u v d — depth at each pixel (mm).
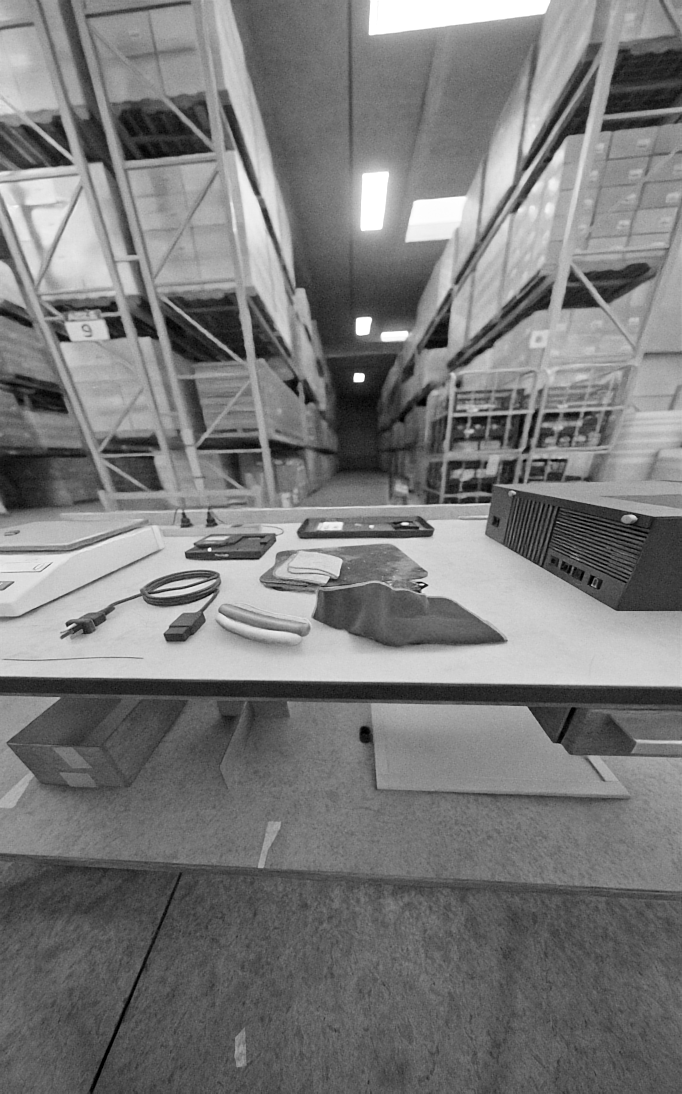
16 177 2872
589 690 262
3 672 303
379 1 2042
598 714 316
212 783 695
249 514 968
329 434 13817
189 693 291
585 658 295
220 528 828
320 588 370
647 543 336
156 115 2787
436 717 839
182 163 2778
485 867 538
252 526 831
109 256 3078
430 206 6703
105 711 885
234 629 335
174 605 434
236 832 602
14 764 756
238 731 746
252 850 573
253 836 594
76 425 7365
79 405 3743
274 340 4377
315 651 320
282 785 686
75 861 574
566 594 427
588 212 2920
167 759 755
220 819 624
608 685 261
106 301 3400
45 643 351
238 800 658
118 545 573
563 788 645
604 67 2397
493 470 2590
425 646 322
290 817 624
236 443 5359
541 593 433
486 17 2134
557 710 358
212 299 3376
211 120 2630
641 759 716
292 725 840
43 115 2789
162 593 476
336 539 759
